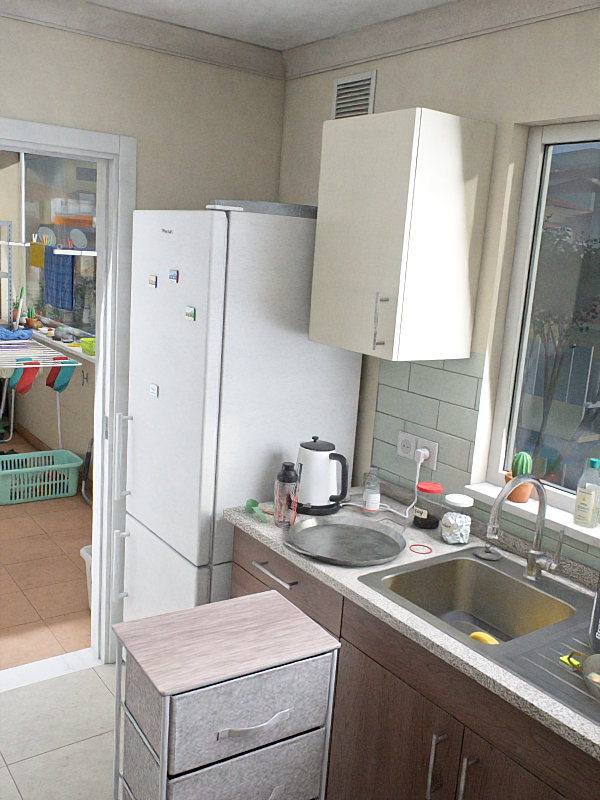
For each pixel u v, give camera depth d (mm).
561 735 1445
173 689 1543
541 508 2039
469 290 2311
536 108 2123
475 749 1678
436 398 2506
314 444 2475
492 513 1924
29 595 3674
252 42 2853
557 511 2205
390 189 2146
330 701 1790
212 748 1623
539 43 2102
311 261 2530
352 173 2275
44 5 2471
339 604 2049
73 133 2620
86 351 5057
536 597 2019
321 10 2410
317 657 1733
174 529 2628
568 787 1485
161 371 2634
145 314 2712
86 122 2650
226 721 1628
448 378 2457
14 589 3725
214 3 2417
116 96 2693
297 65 2982
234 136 2995
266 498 2623
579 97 2013
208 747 1617
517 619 2068
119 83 2690
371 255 2229
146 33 2691
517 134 2207
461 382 2413
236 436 2496
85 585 3820
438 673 1758
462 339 2337
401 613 1832
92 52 2614
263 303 2452
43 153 2628
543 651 1708
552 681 1587
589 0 1959
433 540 2318
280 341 2522
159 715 1608
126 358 2905
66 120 2610
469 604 2202
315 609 2141
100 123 2679
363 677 1985
